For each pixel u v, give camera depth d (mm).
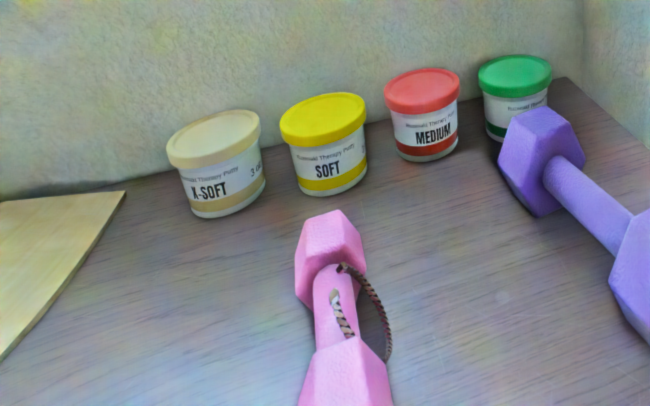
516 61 517
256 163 443
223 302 344
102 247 408
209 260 382
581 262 346
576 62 632
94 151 493
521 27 594
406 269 355
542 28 603
